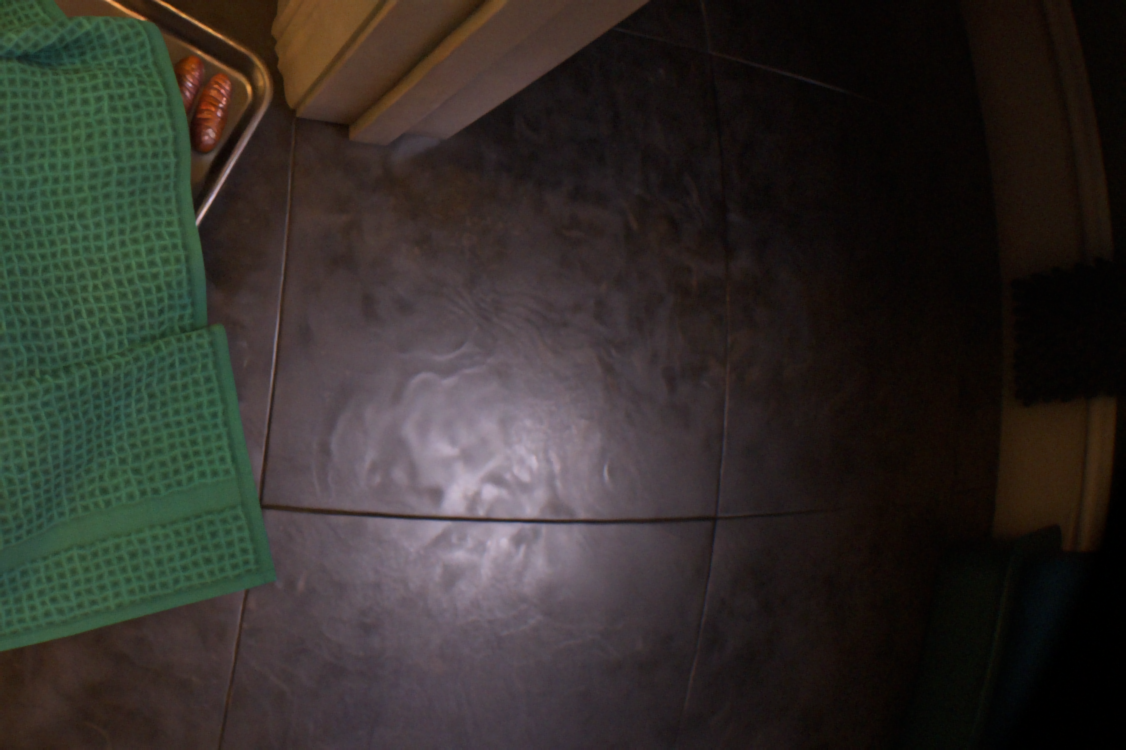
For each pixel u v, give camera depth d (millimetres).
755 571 457
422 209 543
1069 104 399
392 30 407
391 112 490
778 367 498
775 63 562
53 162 509
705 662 442
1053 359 389
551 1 322
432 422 506
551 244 532
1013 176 487
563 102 559
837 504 463
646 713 437
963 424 463
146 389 505
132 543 492
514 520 486
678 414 495
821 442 478
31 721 466
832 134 544
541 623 464
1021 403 431
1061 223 408
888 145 538
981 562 370
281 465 504
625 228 533
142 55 530
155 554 490
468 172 548
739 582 456
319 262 536
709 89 558
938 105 546
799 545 458
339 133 558
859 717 403
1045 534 323
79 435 486
